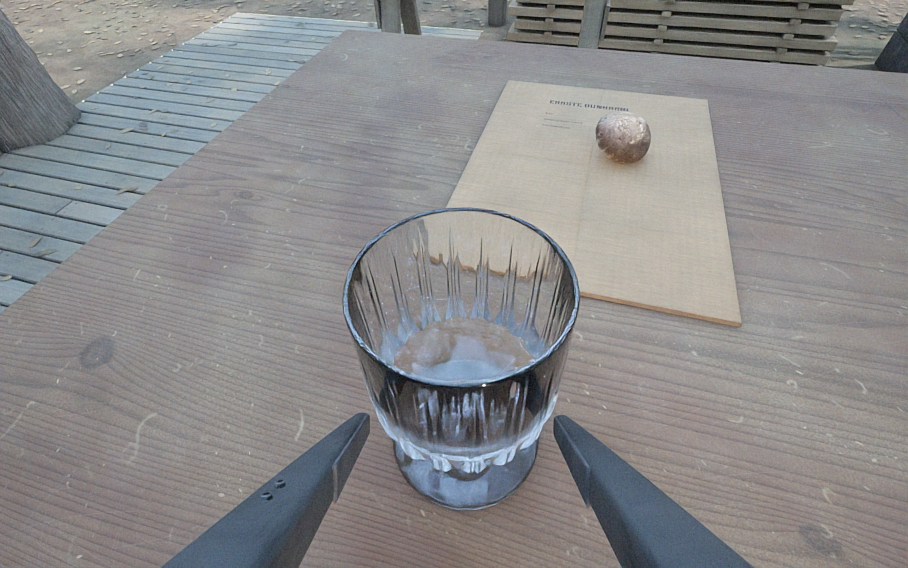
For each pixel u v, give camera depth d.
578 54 0.557
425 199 0.372
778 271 0.306
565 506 0.211
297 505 0.105
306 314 0.295
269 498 0.106
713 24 1.917
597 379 0.255
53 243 1.527
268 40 2.719
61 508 0.219
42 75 1.949
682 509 0.103
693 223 0.335
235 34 2.807
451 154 0.416
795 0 1.781
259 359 0.272
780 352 0.263
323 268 0.322
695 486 0.215
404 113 0.471
